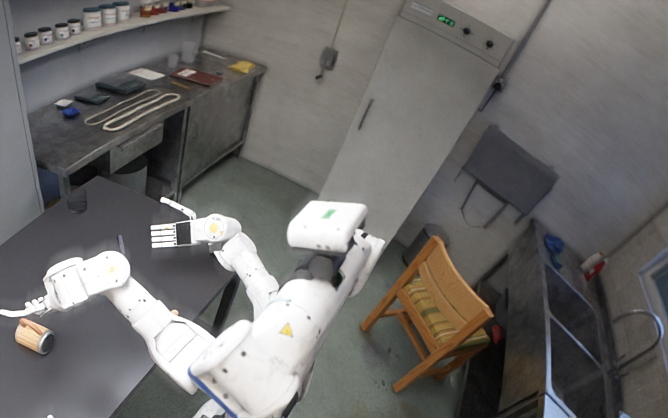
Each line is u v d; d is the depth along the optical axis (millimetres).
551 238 1648
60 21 1360
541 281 1467
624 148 980
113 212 1476
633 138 903
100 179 1569
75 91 1807
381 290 2475
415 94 1397
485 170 1746
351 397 2115
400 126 1602
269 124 2606
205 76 1953
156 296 1308
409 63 1278
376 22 1480
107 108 1713
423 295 1803
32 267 1342
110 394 1158
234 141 2756
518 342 1529
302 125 2450
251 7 1828
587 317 1504
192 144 2232
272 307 584
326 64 1883
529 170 1513
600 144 1082
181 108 1799
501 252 2133
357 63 1796
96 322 1255
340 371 2179
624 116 869
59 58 1546
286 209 2748
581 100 1002
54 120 1648
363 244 650
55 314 1262
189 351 837
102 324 1253
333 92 2080
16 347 1208
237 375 575
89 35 1371
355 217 494
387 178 1915
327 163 2594
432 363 1794
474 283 2491
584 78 905
